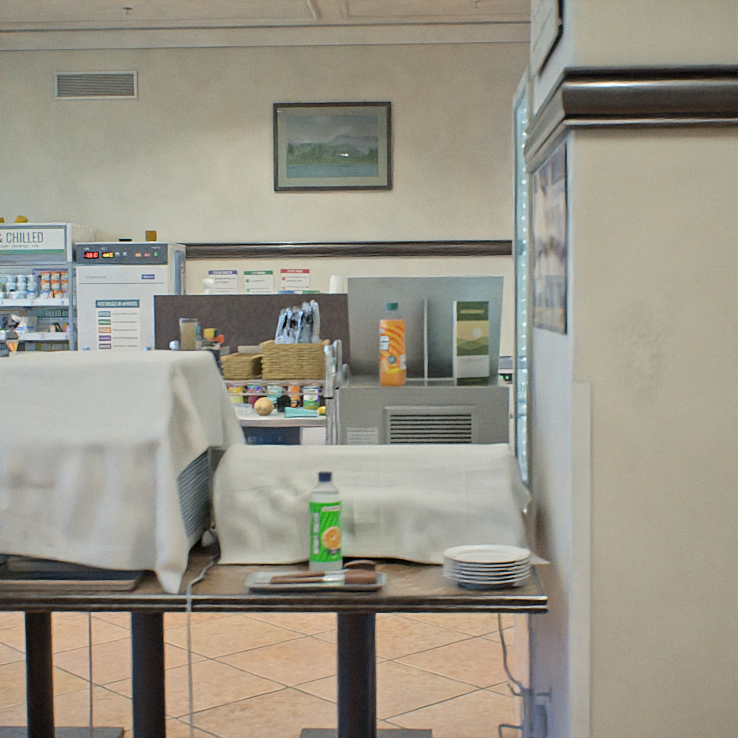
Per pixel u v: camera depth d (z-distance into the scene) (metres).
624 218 2.273
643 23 2.251
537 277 2.943
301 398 5.832
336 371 3.512
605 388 2.292
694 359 2.282
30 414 2.485
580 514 2.305
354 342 3.549
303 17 8.673
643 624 2.314
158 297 5.833
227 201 9.118
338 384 3.499
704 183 2.263
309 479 2.723
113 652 4.599
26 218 8.992
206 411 2.837
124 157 9.131
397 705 3.975
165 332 5.841
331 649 4.615
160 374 2.520
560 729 2.537
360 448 2.825
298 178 9.074
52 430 2.461
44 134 9.146
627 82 2.238
